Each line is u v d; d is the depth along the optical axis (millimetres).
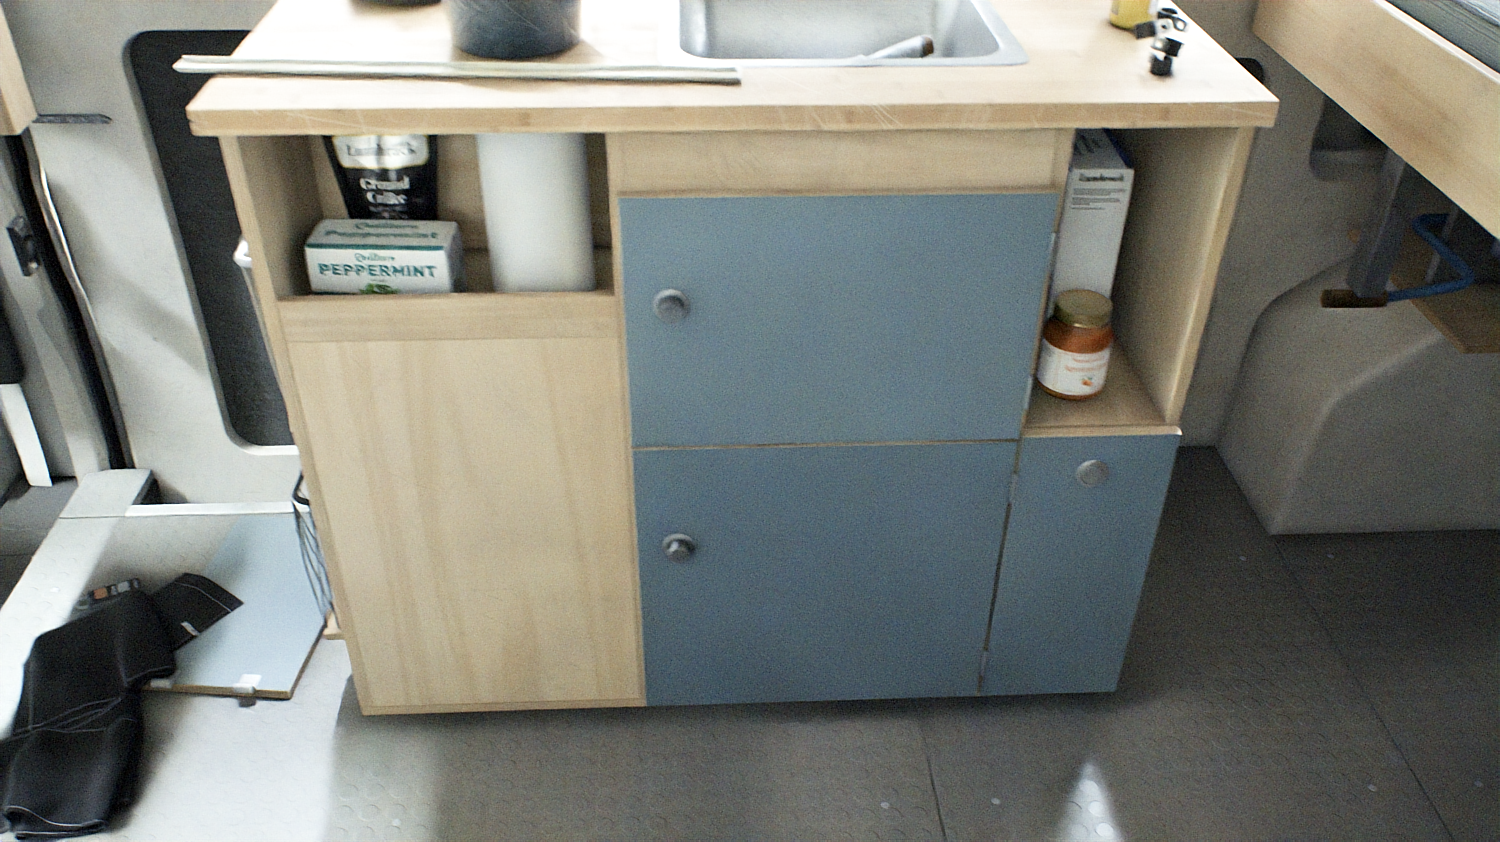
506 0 1108
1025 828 1422
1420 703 1584
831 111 1073
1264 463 1881
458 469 1302
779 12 1387
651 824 1420
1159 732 1540
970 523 1361
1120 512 1363
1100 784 1474
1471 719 1563
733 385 1240
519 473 1309
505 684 1490
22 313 1796
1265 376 1889
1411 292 1555
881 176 1136
